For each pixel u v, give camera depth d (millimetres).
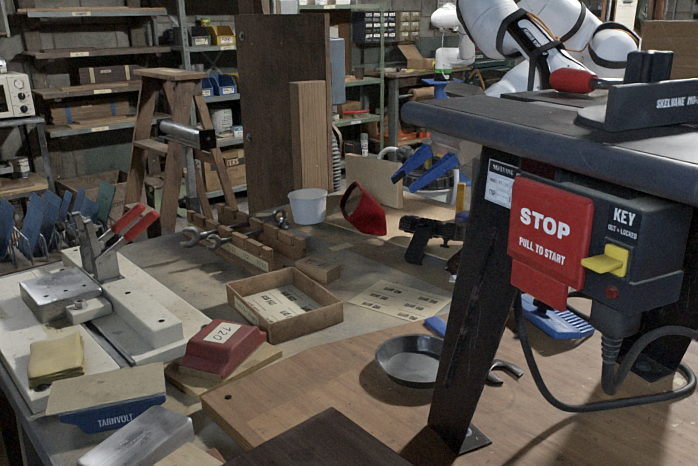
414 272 1095
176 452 599
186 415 715
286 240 1138
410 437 643
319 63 1531
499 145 435
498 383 730
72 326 881
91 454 610
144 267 1136
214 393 723
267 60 1702
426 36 6054
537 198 423
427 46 6100
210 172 4353
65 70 3947
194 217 1255
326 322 906
